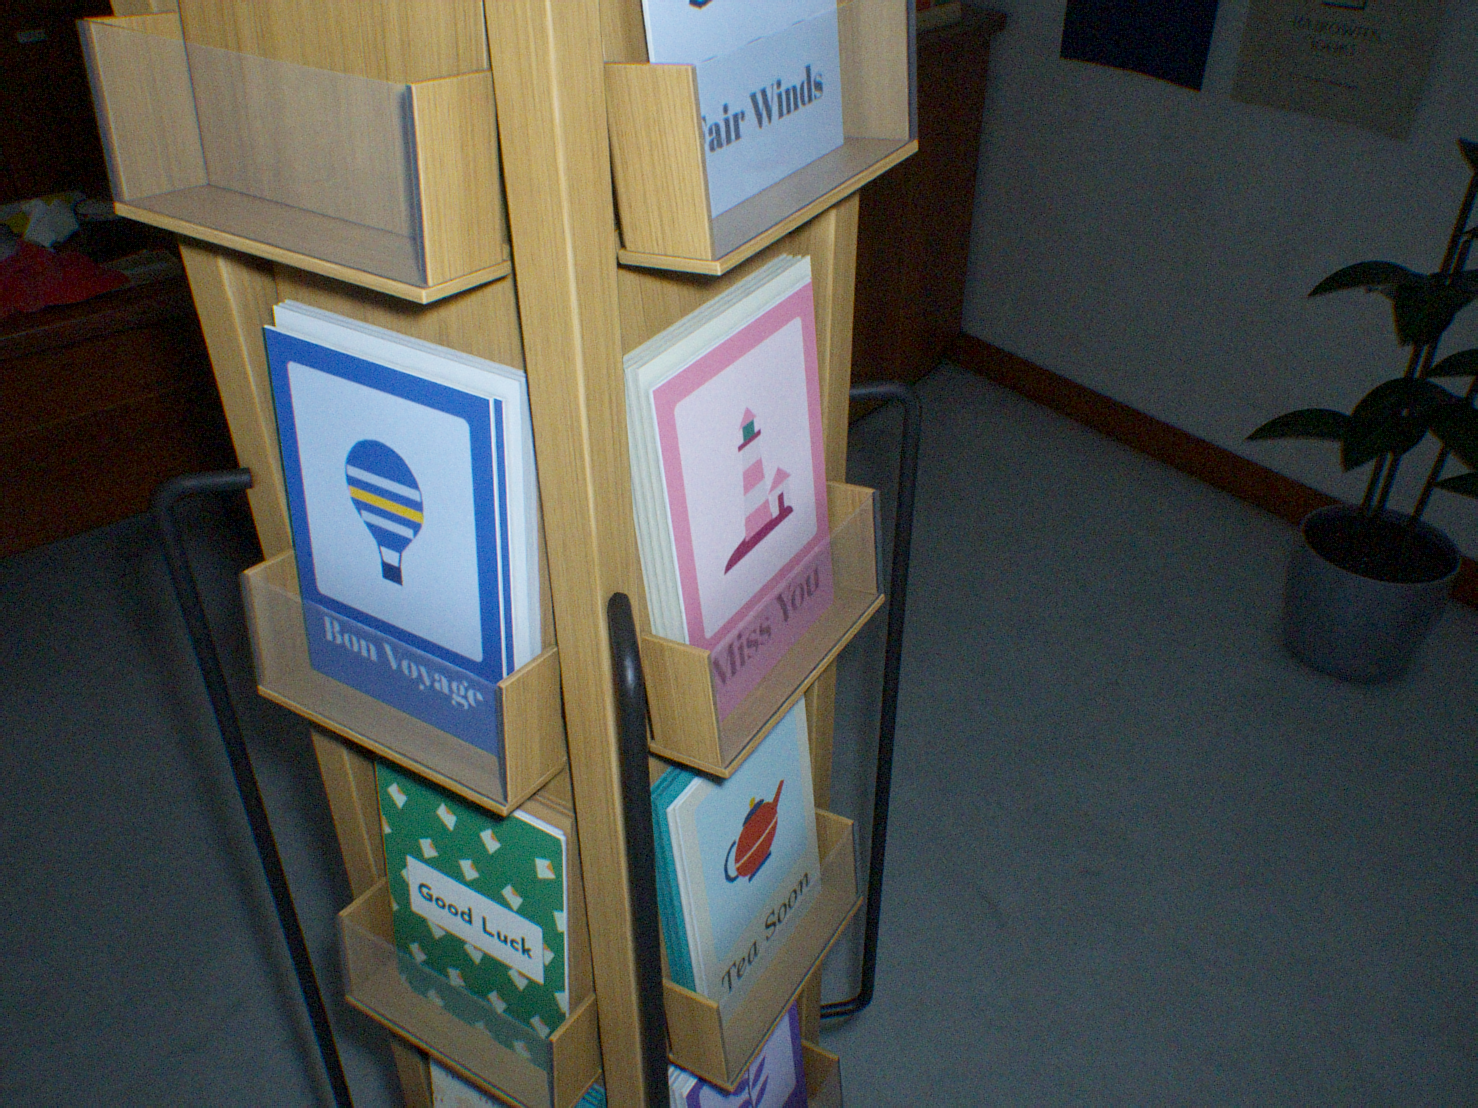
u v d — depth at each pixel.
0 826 2.185
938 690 2.437
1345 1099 1.750
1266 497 2.920
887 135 0.537
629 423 0.503
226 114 0.485
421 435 0.516
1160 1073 1.781
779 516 0.597
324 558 0.585
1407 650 2.385
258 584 0.591
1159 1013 1.858
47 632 2.618
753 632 0.599
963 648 2.540
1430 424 2.105
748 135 0.433
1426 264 2.465
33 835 2.167
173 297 2.117
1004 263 3.301
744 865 0.709
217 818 2.191
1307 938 1.964
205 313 0.554
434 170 0.400
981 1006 1.869
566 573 0.509
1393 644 2.362
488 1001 0.713
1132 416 3.140
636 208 0.436
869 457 3.153
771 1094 0.873
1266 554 2.794
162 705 2.430
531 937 0.665
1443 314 2.030
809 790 0.761
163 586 2.743
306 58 0.452
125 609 2.678
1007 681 2.457
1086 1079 1.774
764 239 0.449
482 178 0.419
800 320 0.575
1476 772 2.250
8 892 2.068
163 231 2.347
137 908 2.037
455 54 0.416
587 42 0.400
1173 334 2.969
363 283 0.425
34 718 2.406
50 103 3.443
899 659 0.767
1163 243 2.904
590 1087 0.763
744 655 0.596
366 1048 1.825
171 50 0.478
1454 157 2.359
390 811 0.689
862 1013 1.861
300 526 0.585
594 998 0.677
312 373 0.537
